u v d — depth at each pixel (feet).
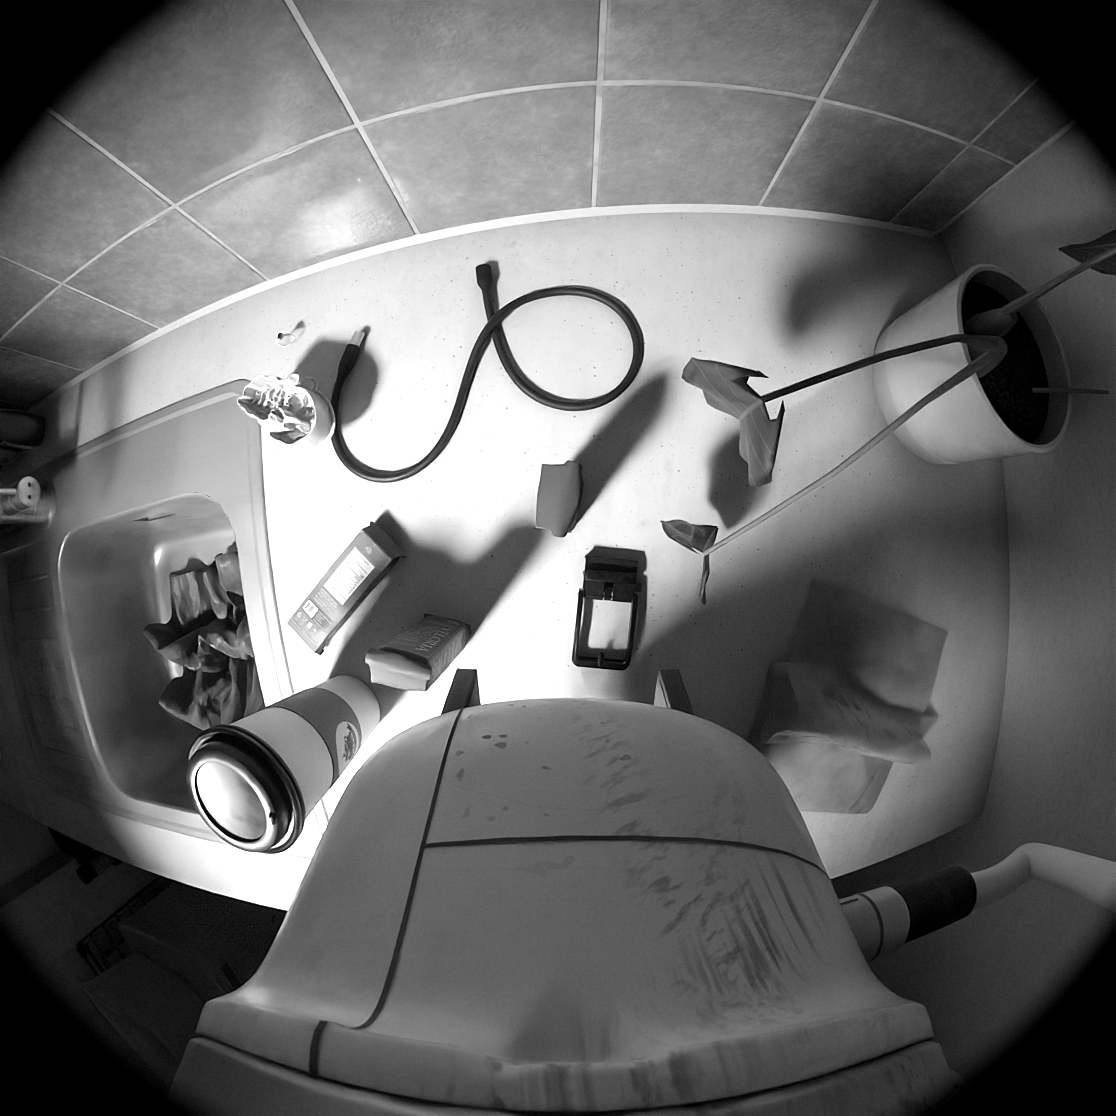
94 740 1.270
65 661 1.251
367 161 0.787
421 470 1.159
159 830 1.269
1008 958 0.762
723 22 0.466
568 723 0.193
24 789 1.328
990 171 0.674
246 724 0.747
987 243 0.896
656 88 0.664
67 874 2.218
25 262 0.542
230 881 1.262
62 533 1.227
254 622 1.201
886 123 0.647
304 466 1.183
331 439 1.157
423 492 1.174
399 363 1.163
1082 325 0.650
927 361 0.829
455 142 0.790
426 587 1.184
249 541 1.192
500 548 1.173
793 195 1.017
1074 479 0.810
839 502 1.138
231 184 0.706
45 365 1.003
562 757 0.172
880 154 0.765
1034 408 0.758
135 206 0.619
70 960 1.902
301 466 1.183
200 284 1.033
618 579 1.109
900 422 0.687
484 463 1.166
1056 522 0.903
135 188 0.568
